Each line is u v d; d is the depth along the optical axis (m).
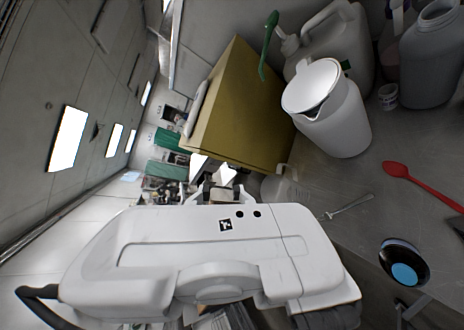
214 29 0.413
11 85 1.044
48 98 1.482
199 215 0.108
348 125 0.217
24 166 1.412
